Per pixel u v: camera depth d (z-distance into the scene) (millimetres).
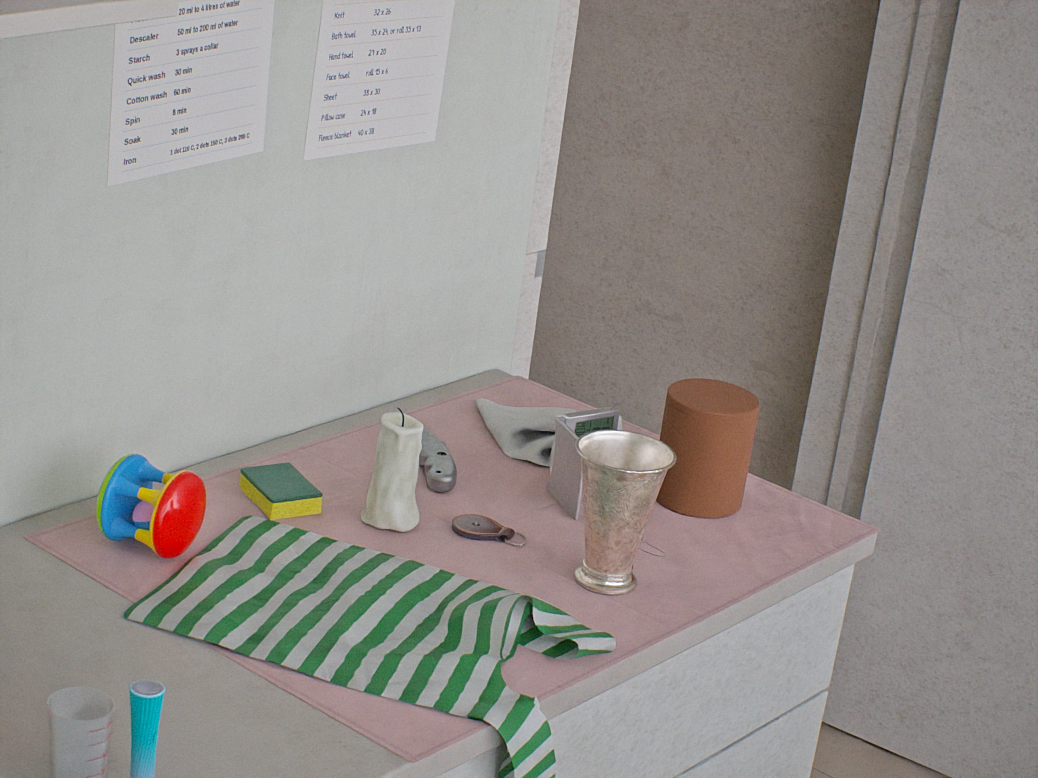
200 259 2291
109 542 2182
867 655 3730
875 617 3703
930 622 3643
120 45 2106
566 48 2652
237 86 2247
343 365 2528
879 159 3559
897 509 3631
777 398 4001
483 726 1949
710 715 2306
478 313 2693
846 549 2394
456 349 2683
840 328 3676
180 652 2002
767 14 3840
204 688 1949
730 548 2350
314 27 2306
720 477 2393
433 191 2549
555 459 2401
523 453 2491
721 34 3910
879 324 3621
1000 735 3614
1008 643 3567
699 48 3946
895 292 3593
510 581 2216
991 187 3399
